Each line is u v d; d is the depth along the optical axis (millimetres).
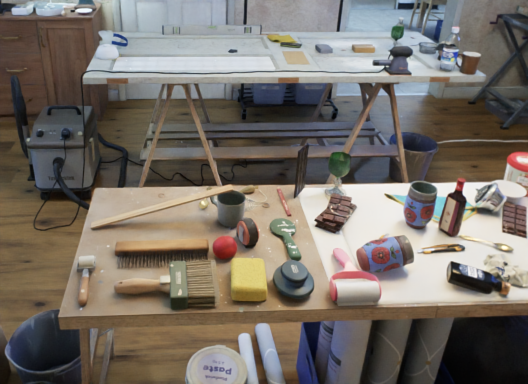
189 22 4041
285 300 1242
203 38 3099
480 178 3235
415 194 1452
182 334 2087
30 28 3553
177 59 2732
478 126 3935
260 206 1601
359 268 1348
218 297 1207
